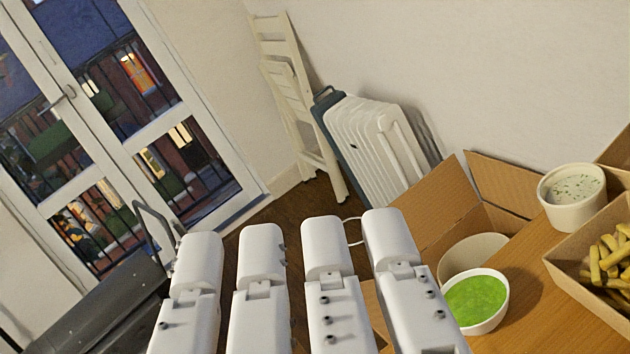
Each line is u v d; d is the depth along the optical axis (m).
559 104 1.120
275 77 2.563
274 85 2.631
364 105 1.746
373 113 1.662
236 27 2.636
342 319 0.130
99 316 1.830
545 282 0.618
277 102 2.711
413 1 1.361
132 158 2.639
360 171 1.897
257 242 0.170
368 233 0.170
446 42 1.355
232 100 2.717
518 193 1.441
